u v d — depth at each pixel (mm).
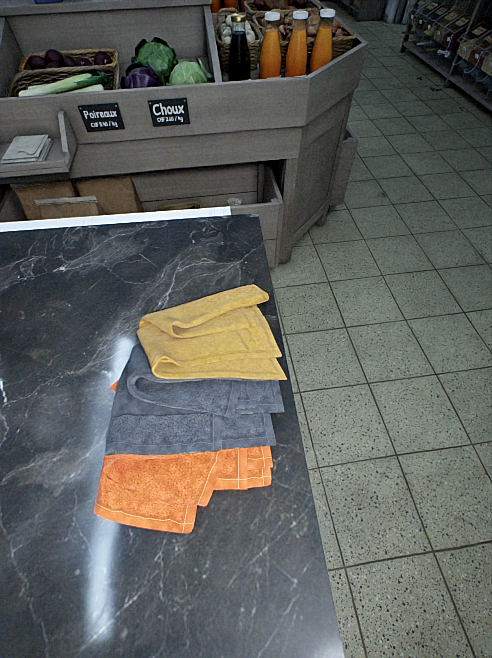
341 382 1390
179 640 266
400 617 955
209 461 325
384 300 1647
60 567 296
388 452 1223
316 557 297
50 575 292
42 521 317
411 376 1401
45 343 436
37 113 1074
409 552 1045
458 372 1409
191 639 267
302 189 1520
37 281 502
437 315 1587
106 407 383
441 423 1282
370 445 1238
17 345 435
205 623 272
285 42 1269
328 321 1577
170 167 1290
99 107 1080
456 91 3117
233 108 1141
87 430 367
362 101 3021
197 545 303
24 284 499
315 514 316
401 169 2344
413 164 2380
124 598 282
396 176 2293
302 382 1393
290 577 289
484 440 1242
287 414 374
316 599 280
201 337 382
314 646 263
